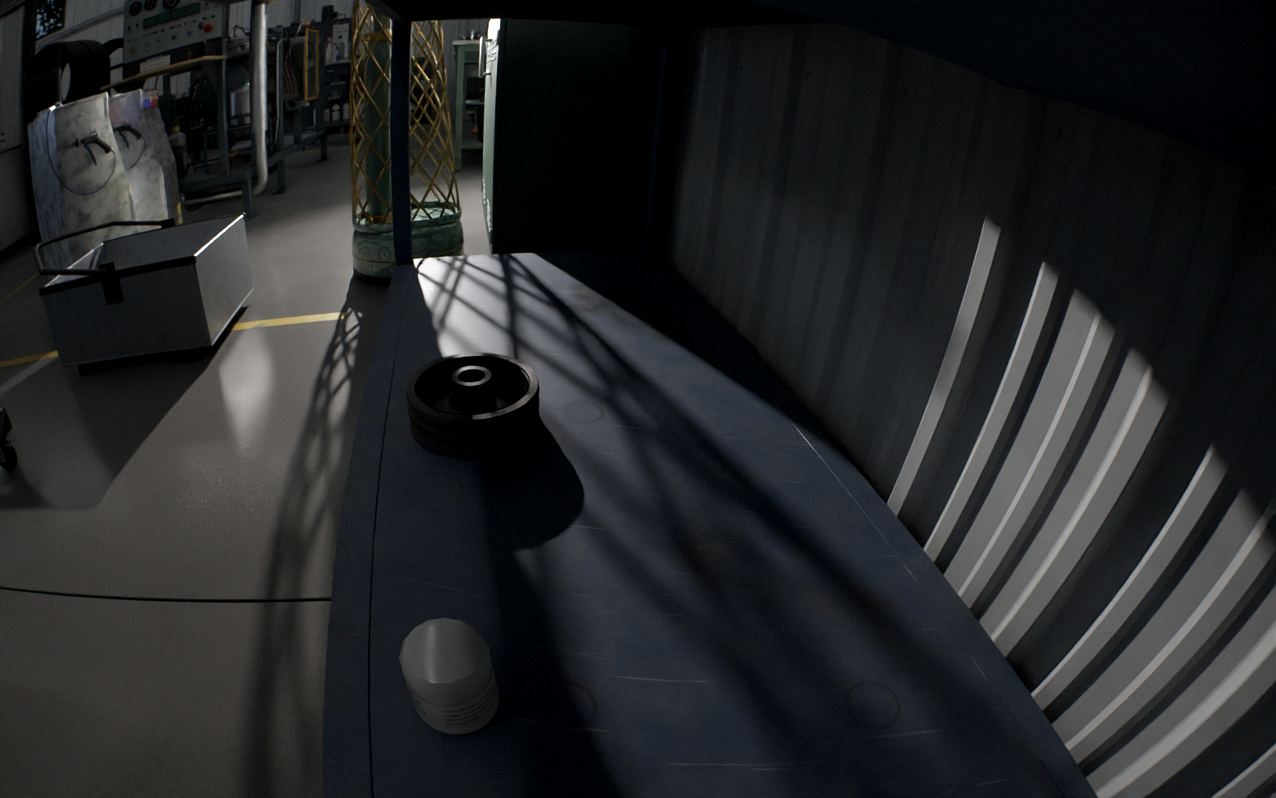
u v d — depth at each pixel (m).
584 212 1.741
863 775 0.420
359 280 1.816
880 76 0.665
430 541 0.634
